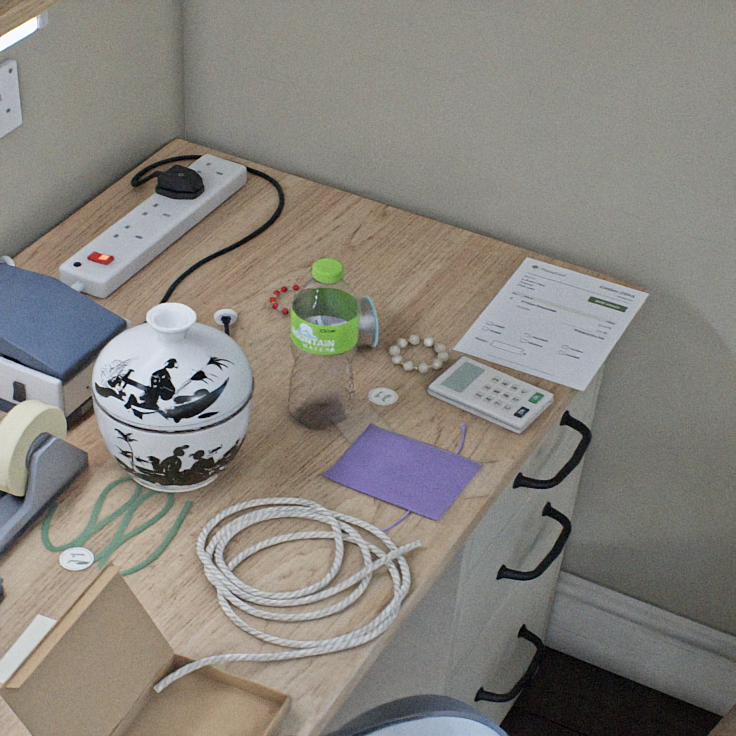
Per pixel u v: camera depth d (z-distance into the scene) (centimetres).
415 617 180.5
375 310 173.0
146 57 198.4
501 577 188.4
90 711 130.3
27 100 179.9
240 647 142.2
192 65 206.5
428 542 153.8
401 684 189.3
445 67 189.0
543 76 183.6
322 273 153.0
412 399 170.1
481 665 199.8
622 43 176.5
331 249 190.7
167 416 146.4
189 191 191.2
